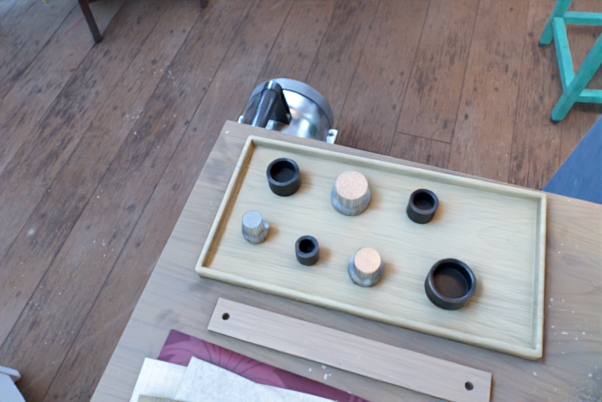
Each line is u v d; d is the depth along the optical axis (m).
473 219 0.487
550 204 0.499
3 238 1.362
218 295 0.465
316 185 0.515
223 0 1.830
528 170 1.401
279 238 0.486
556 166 1.404
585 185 0.857
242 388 0.412
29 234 1.365
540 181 1.381
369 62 1.640
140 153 1.490
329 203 0.503
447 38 1.681
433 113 1.519
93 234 1.356
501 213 0.489
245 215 0.467
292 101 1.146
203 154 1.478
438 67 1.615
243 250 0.481
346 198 0.472
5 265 1.320
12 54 1.732
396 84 1.586
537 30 1.682
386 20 1.739
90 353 1.192
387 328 0.443
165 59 1.687
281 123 1.104
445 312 0.442
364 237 0.482
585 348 0.427
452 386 0.408
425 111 1.525
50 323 1.234
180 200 1.400
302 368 0.428
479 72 1.597
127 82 1.640
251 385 0.413
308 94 1.172
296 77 1.619
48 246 1.343
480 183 0.494
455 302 0.422
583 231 0.482
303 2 1.806
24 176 1.465
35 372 1.175
